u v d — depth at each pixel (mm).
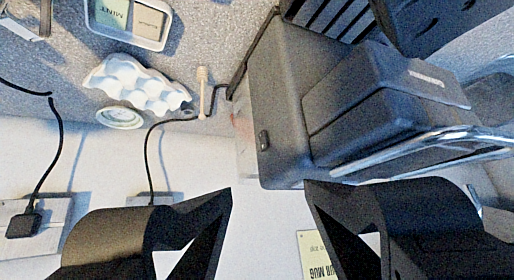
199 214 86
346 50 380
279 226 717
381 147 212
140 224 57
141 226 57
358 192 63
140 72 396
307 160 252
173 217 69
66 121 582
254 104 370
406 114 177
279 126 295
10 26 238
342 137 214
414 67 218
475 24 96
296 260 697
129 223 58
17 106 504
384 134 185
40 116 543
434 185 56
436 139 159
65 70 424
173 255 566
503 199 1314
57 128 568
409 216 52
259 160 337
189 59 429
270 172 305
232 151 750
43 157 534
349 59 214
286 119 282
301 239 724
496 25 434
